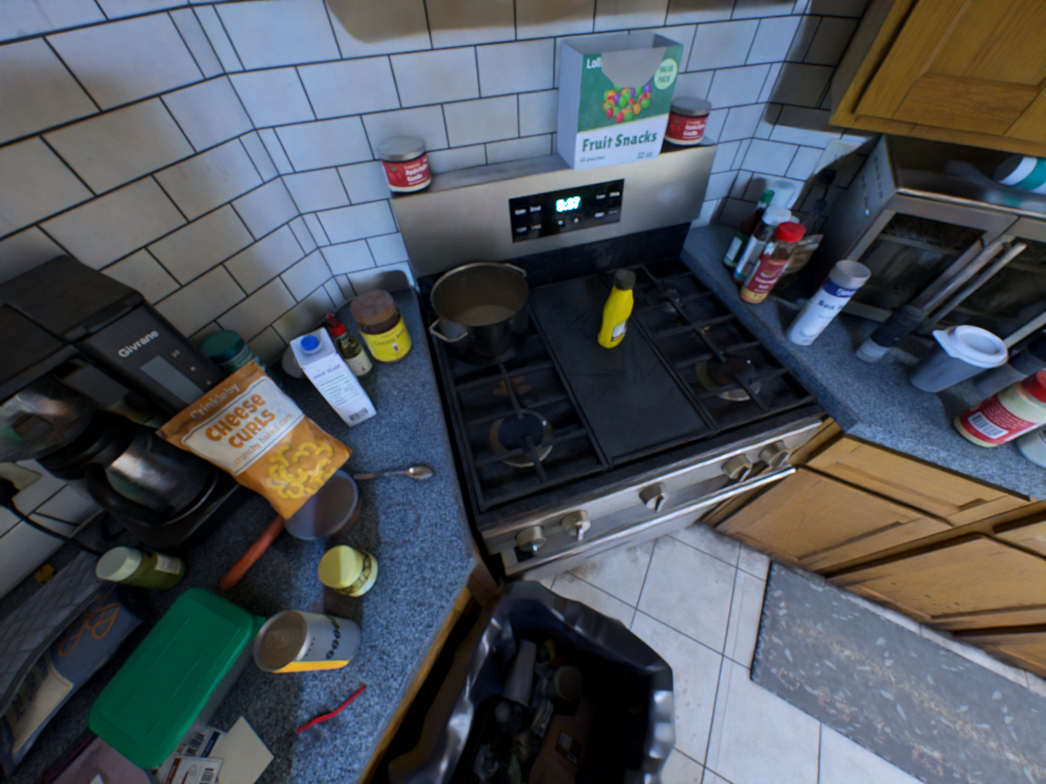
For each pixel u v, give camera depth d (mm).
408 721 638
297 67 599
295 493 555
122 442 486
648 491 705
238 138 625
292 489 551
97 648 480
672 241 1019
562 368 813
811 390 762
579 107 673
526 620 825
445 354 846
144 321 429
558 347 855
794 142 926
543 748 741
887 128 634
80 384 399
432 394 771
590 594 1348
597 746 737
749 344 843
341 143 697
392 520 615
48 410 396
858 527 970
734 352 871
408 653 505
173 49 515
